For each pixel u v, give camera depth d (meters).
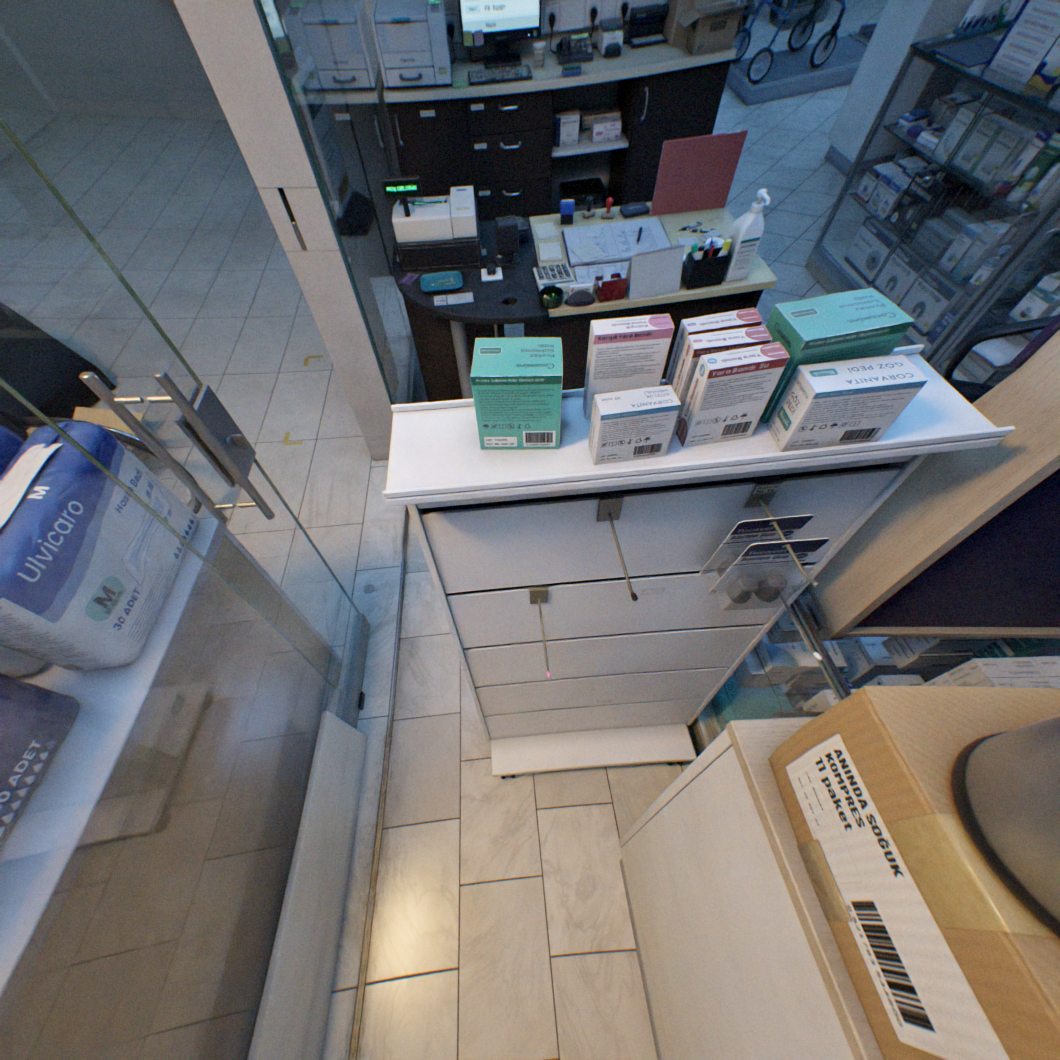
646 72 2.894
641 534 0.731
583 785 1.584
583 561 0.779
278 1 4.863
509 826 1.531
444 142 3.048
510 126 3.018
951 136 2.512
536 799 1.567
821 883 0.467
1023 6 2.267
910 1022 0.390
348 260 3.780
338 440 2.618
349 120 5.415
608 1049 1.286
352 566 2.127
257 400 2.838
